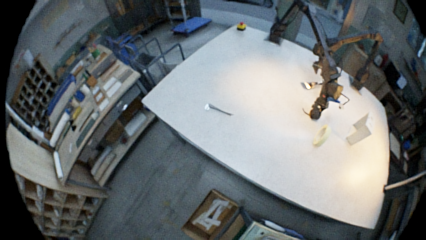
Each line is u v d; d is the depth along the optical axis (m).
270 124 0.625
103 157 1.099
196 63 0.868
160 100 0.723
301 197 0.439
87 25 1.701
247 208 1.094
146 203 1.106
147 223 0.981
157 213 1.058
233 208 1.011
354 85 0.731
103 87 0.927
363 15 0.842
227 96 0.716
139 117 1.387
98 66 1.013
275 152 0.555
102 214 0.925
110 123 0.916
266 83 0.756
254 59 0.872
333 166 0.486
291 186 0.471
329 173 0.472
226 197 1.081
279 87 0.739
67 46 1.447
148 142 1.478
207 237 0.872
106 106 0.821
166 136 1.515
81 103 0.871
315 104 0.564
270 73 0.799
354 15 0.994
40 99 0.917
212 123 0.640
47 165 0.387
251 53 0.909
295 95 0.708
